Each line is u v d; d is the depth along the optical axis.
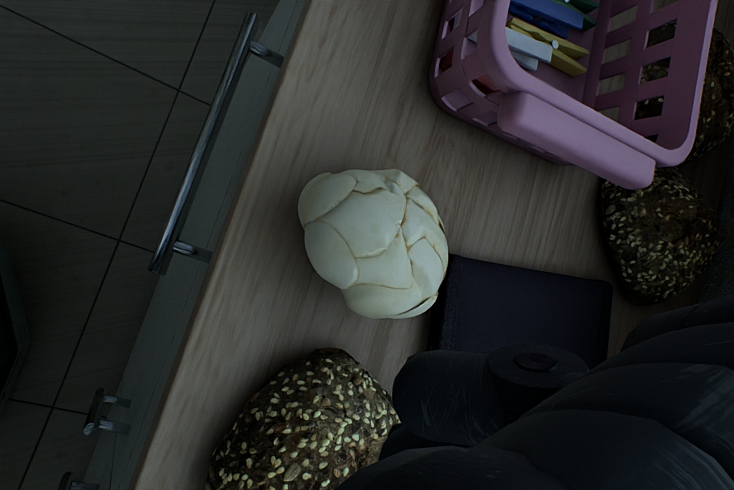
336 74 0.283
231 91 0.343
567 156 0.264
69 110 0.924
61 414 0.909
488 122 0.324
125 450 0.419
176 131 1.003
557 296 0.330
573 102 0.251
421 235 0.235
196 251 0.332
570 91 0.356
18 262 0.885
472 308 0.300
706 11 0.301
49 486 0.899
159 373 0.392
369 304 0.225
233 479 0.229
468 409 0.089
